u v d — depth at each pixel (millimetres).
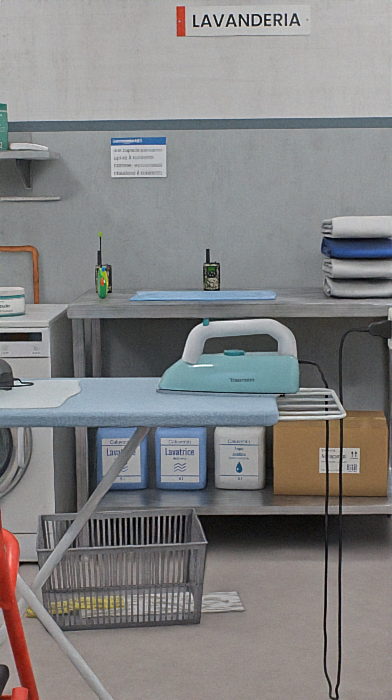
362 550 3941
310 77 4149
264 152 4192
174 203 4228
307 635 3195
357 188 4203
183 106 4175
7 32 4152
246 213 4226
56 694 2834
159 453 4005
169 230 4243
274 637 3184
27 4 4135
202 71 4155
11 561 1678
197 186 4216
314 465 3905
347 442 3881
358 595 3505
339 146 4182
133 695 2825
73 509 4235
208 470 4292
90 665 3007
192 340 2166
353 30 4121
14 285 4287
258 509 3804
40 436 3745
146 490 4015
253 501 3860
